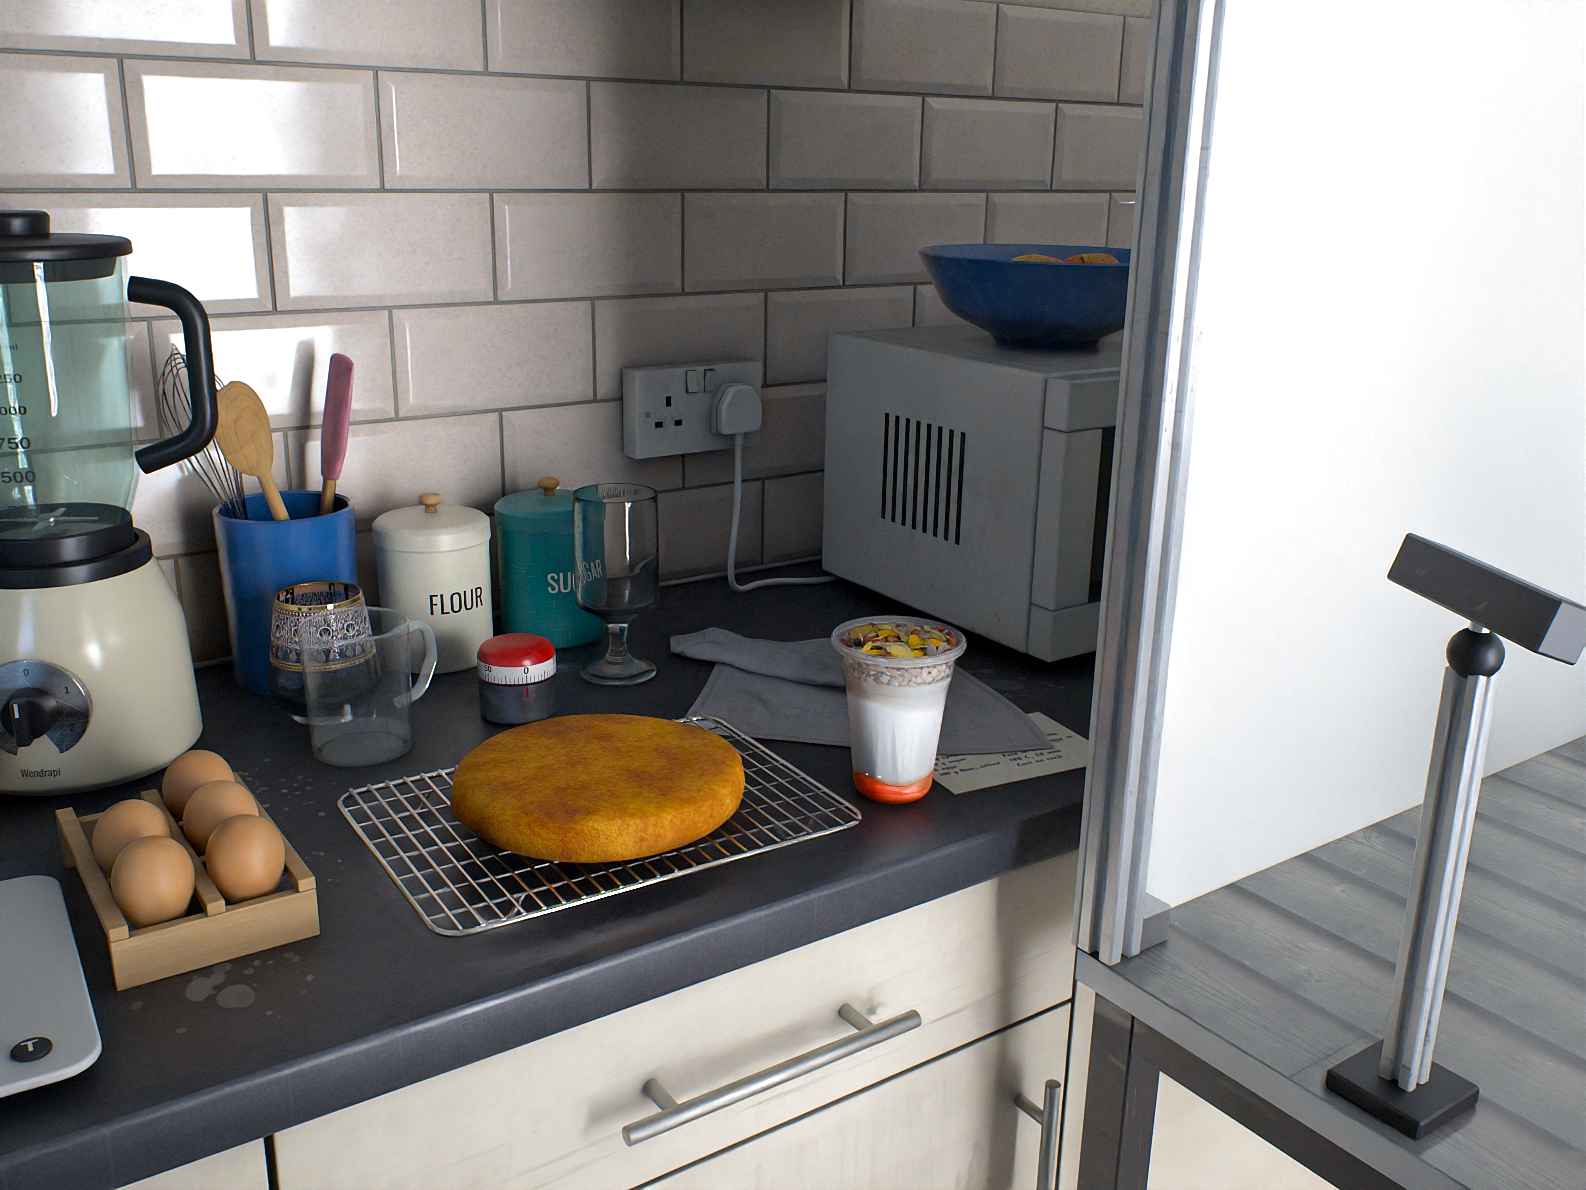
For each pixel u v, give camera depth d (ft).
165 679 3.362
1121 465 2.842
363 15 3.908
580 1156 2.850
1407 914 2.582
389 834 3.140
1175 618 3.077
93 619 3.208
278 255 3.944
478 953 2.688
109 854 2.703
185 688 3.445
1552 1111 2.655
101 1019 2.462
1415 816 3.839
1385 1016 2.939
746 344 4.886
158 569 3.418
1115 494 2.867
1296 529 3.252
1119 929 3.079
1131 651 2.898
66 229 3.627
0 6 3.429
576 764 3.096
